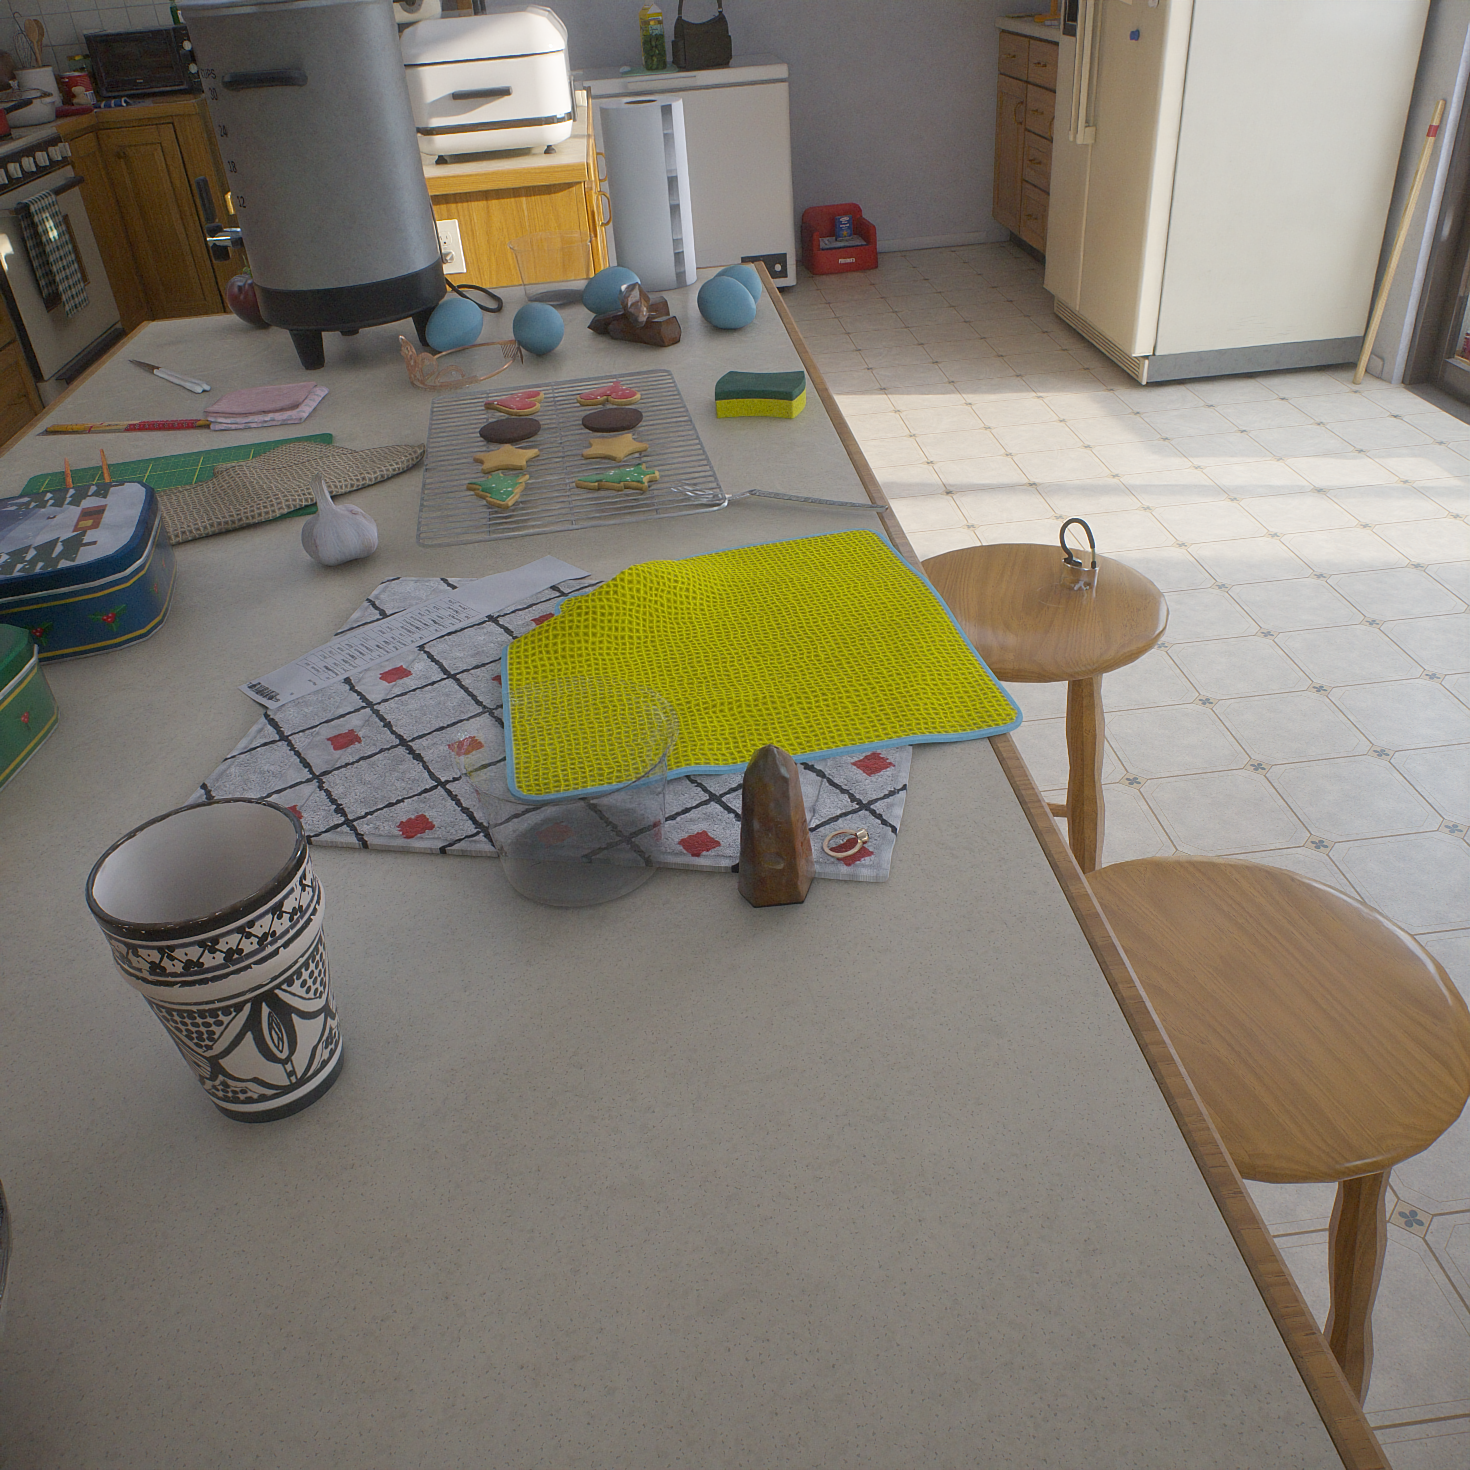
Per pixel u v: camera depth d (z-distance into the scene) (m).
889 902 0.640
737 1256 0.477
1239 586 2.832
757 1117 0.532
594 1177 0.512
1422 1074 0.878
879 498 1.074
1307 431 3.584
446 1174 0.518
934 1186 0.497
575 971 0.614
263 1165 0.528
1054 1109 0.524
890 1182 0.500
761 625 0.883
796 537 1.013
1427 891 1.952
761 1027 0.574
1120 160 3.806
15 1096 0.571
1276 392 3.870
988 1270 0.465
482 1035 0.582
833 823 0.691
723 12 5.212
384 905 0.666
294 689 0.858
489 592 0.964
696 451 1.201
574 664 0.850
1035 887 0.642
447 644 0.899
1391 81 3.526
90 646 0.928
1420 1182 1.523
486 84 2.746
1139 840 2.106
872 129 5.506
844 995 0.588
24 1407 0.446
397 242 1.459
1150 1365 0.430
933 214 5.723
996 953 0.604
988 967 0.596
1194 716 2.406
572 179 2.770
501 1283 0.474
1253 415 3.719
